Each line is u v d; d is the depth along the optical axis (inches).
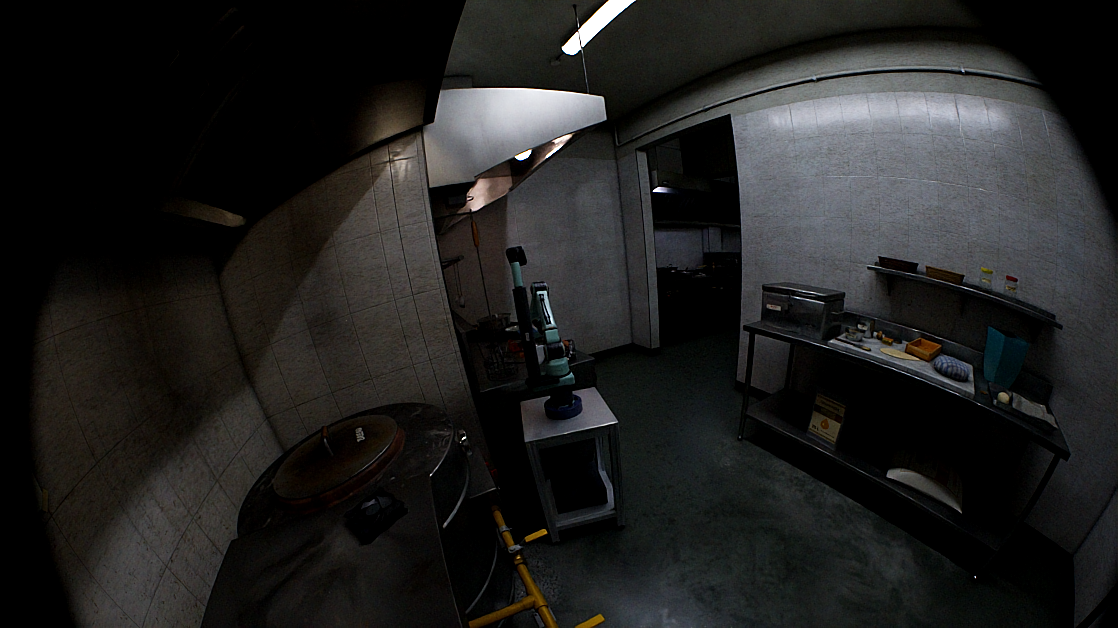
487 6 29.42
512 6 31.05
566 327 143.82
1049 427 14.61
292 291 35.10
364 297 41.99
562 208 120.67
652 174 115.80
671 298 157.24
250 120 13.25
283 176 26.21
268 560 17.62
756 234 82.41
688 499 68.28
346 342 42.92
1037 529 20.88
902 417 59.18
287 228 30.77
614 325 155.88
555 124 44.76
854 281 61.42
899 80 22.63
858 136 41.36
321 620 13.86
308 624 13.32
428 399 53.76
